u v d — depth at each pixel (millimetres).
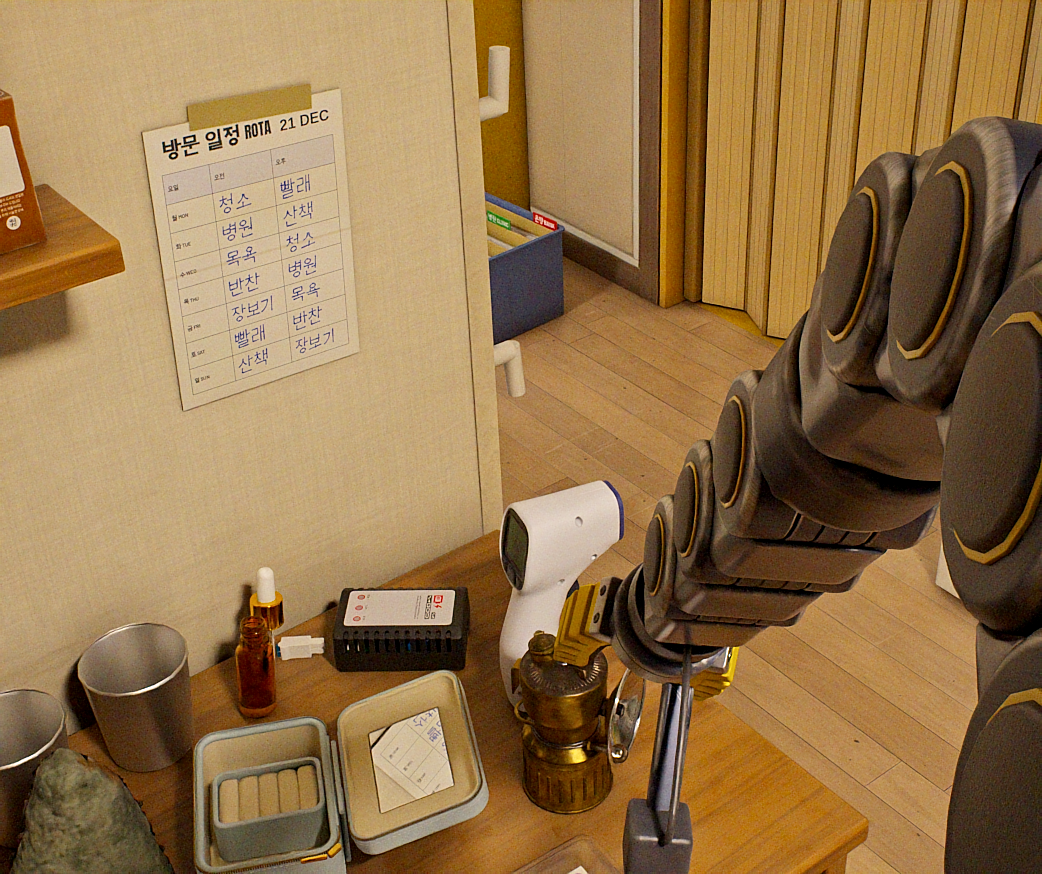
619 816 872
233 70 843
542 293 3043
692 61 2840
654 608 507
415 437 1046
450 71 935
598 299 3165
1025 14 2267
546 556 879
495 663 991
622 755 842
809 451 348
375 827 814
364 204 936
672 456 2635
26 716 894
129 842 784
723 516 409
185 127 837
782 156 2760
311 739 892
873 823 1895
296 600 1041
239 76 847
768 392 366
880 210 289
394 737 866
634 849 537
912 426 313
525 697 848
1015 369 192
